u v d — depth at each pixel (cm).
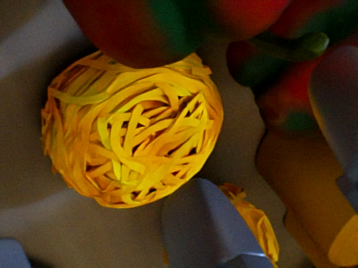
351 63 14.6
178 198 17.4
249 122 32.0
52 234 30.5
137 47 16.8
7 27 21.5
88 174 23.2
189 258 16.2
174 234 16.9
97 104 22.0
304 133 24.5
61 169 23.4
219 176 34.0
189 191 17.3
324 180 30.2
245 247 16.1
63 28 22.7
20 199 27.7
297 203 31.5
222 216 16.5
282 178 32.3
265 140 33.2
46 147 23.5
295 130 24.4
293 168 31.6
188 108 23.1
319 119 14.9
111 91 22.0
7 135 24.8
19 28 21.8
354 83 14.3
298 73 23.0
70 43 23.3
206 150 25.4
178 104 22.9
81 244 32.1
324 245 30.3
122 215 32.1
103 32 16.6
